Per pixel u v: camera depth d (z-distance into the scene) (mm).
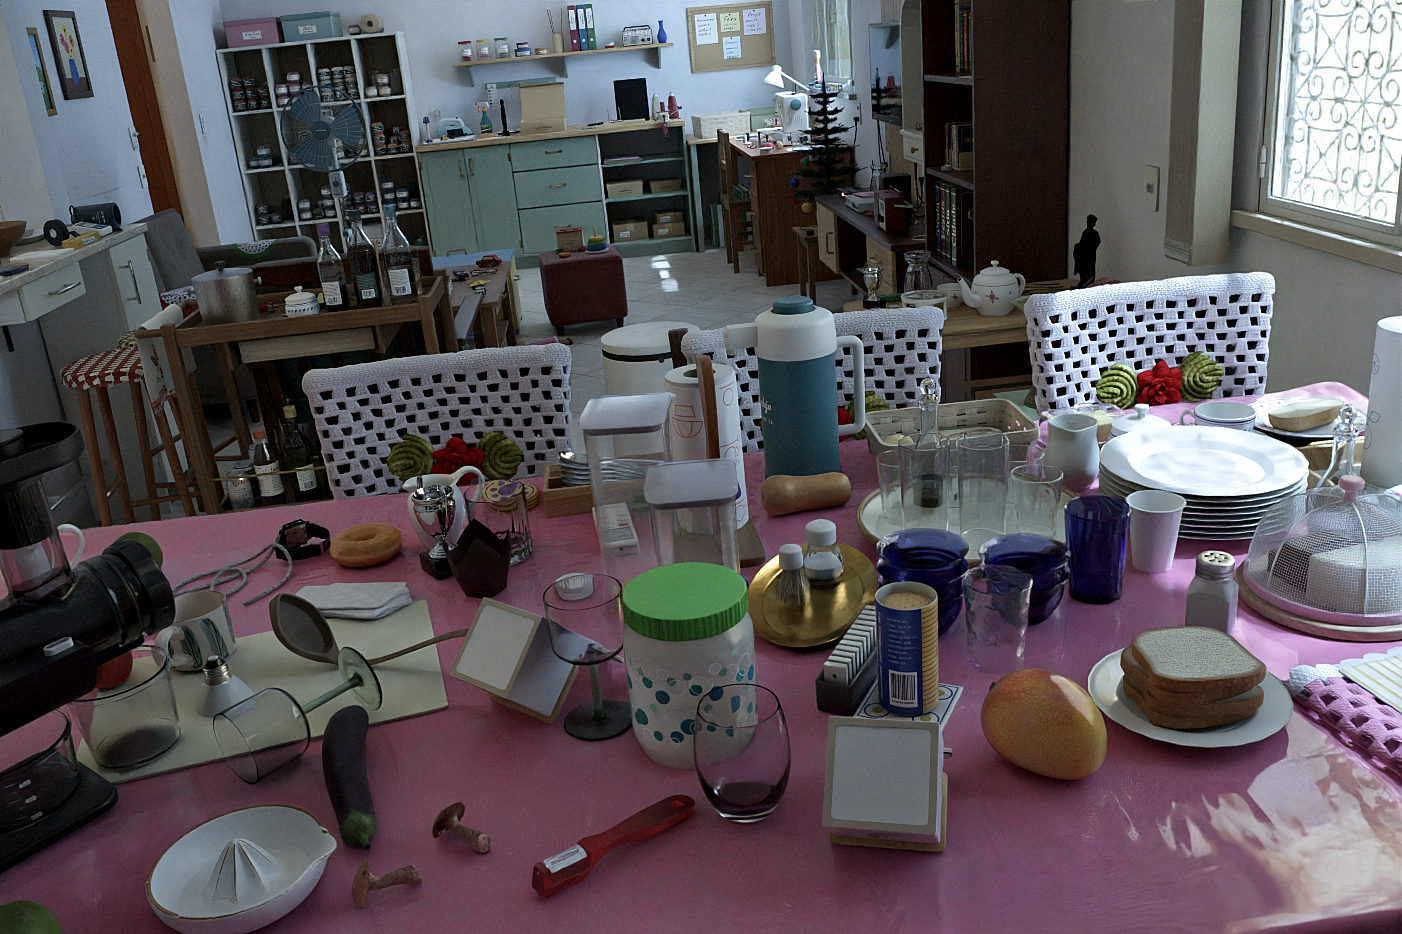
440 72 8037
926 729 944
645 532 1665
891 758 942
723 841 1014
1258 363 1989
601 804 1079
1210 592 1221
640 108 7993
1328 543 1327
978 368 3806
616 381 3456
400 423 1932
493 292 5126
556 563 1592
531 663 1178
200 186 7143
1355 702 1101
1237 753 1063
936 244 4210
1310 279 2427
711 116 7777
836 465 1762
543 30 8010
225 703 1279
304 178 8179
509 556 1504
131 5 7682
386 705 1270
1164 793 1020
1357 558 1249
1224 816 983
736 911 930
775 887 954
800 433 1715
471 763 1160
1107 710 1115
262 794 1138
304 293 3194
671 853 1005
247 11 7780
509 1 7925
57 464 1067
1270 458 1522
